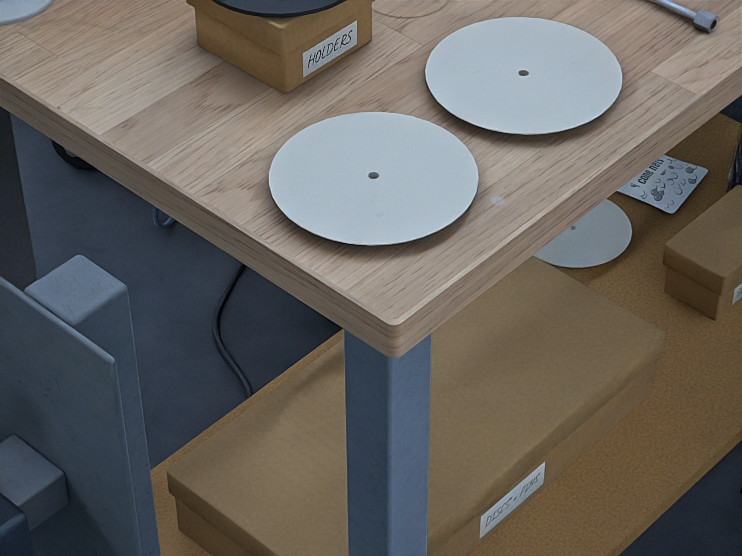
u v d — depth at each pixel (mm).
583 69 1209
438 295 1070
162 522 1727
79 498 948
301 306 2231
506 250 1106
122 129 1181
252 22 1183
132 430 938
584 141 1169
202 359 2167
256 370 2153
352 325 1079
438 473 1662
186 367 2157
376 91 1208
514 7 1277
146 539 994
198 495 1645
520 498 1724
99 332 881
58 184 2401
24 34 1257
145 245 2313
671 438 1800
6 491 934
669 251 1908
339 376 1751
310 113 1192
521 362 1763
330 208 1109
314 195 1118
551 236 1141
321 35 1205
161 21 1267
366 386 1181
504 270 1116
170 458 1785
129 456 947
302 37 1185
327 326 2206
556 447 1732
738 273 1891
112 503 923
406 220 1101
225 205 1126
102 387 863
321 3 1174
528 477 1715
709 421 1816
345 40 1226
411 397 1189
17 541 920
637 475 1766
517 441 1690
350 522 1285
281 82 1201
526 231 1114
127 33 1257
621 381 1764
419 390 1193
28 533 924
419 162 1140
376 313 1057
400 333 1059
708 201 2058
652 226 2028
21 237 1490
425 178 1129
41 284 882
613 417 1799
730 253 1897
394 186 1124
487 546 1704
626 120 1184
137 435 943
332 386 1742
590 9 1275
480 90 1193
